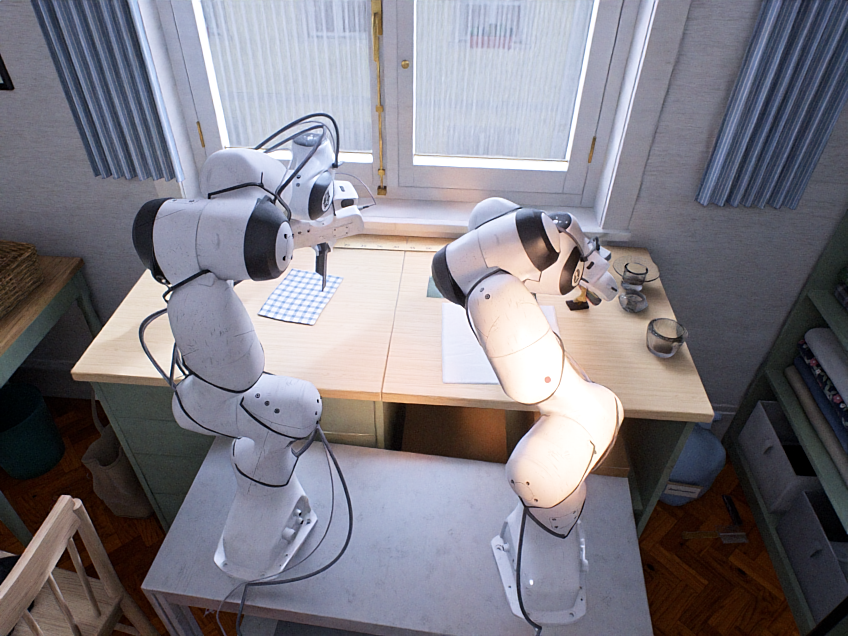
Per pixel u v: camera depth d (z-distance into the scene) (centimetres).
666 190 169.7
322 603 108.8
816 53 137.7
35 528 205.1
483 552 116.6
